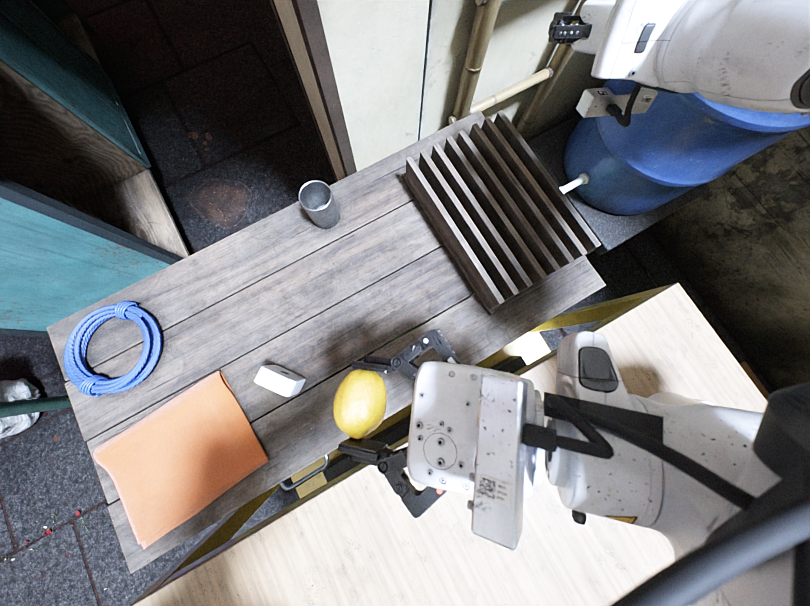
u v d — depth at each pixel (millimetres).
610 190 1007
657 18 274
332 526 510
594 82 1155
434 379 250
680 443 183
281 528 509
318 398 563
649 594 69
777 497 99
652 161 848
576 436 195
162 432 541
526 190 592
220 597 489
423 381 253
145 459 534
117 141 1237
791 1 202
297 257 616
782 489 97
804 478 89
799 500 85
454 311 597
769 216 1073
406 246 623
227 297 603
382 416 287
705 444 181
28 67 955
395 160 661
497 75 824
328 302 598
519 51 785
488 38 622
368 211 637
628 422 188
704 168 817
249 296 599
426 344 274
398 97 710
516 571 500
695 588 70
